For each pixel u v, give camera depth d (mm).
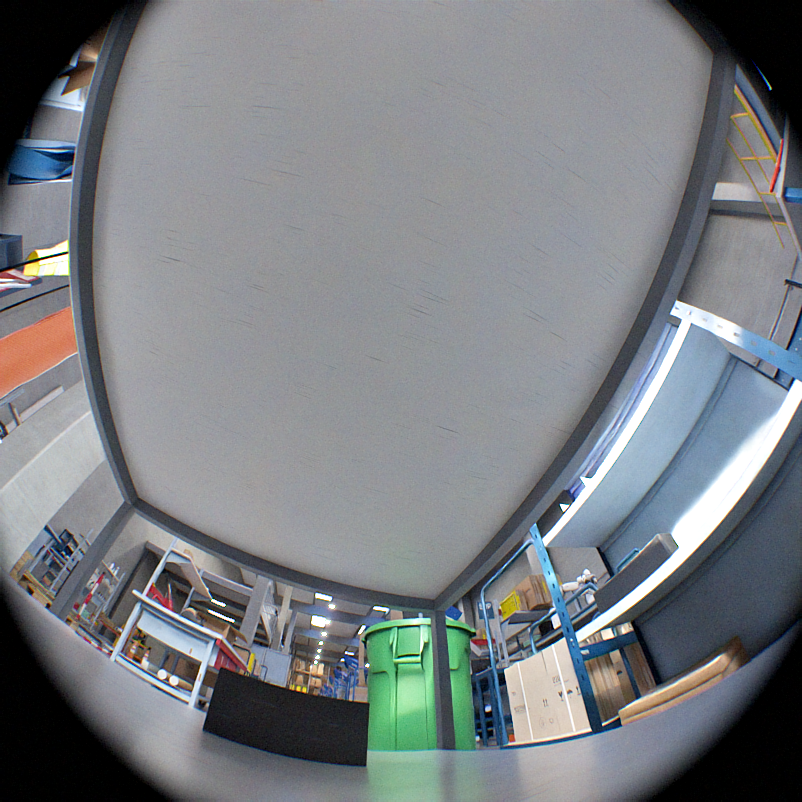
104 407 487
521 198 354
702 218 294
